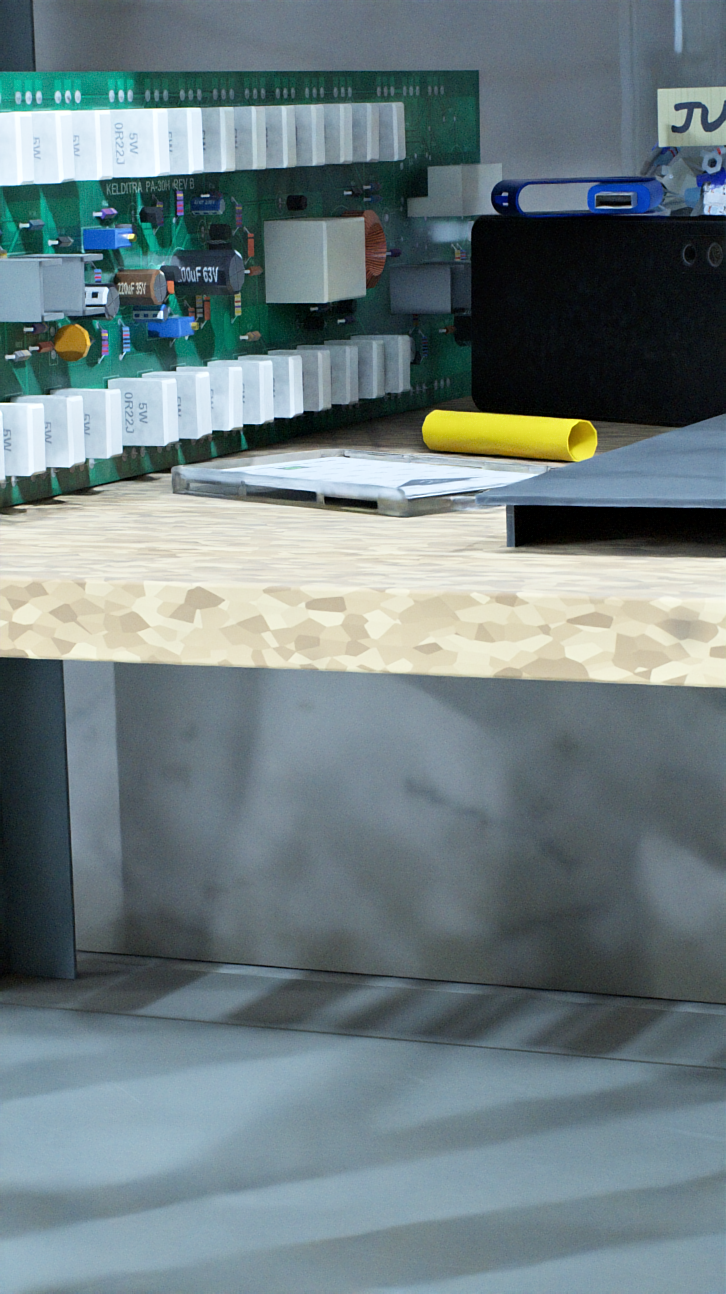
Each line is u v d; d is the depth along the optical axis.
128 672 1.578
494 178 1.187
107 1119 1.338
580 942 1.504
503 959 1.521
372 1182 1.249
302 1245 1.182
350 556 0.800
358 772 1.537
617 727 1.481
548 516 0.829
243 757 1.560
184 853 1.581
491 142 1.463
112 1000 1.519
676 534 0.822
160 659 0.771
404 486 0.895
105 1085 1.386
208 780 1.570
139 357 0.990
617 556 0.785
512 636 0.734
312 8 1.488
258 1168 1.270
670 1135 1.294
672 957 1.487
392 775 1.530
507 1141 1.293
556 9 1.441
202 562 0.798
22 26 1.492
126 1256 1.176
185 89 1.010
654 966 1.491
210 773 1.569
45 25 1.544
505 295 1.150
